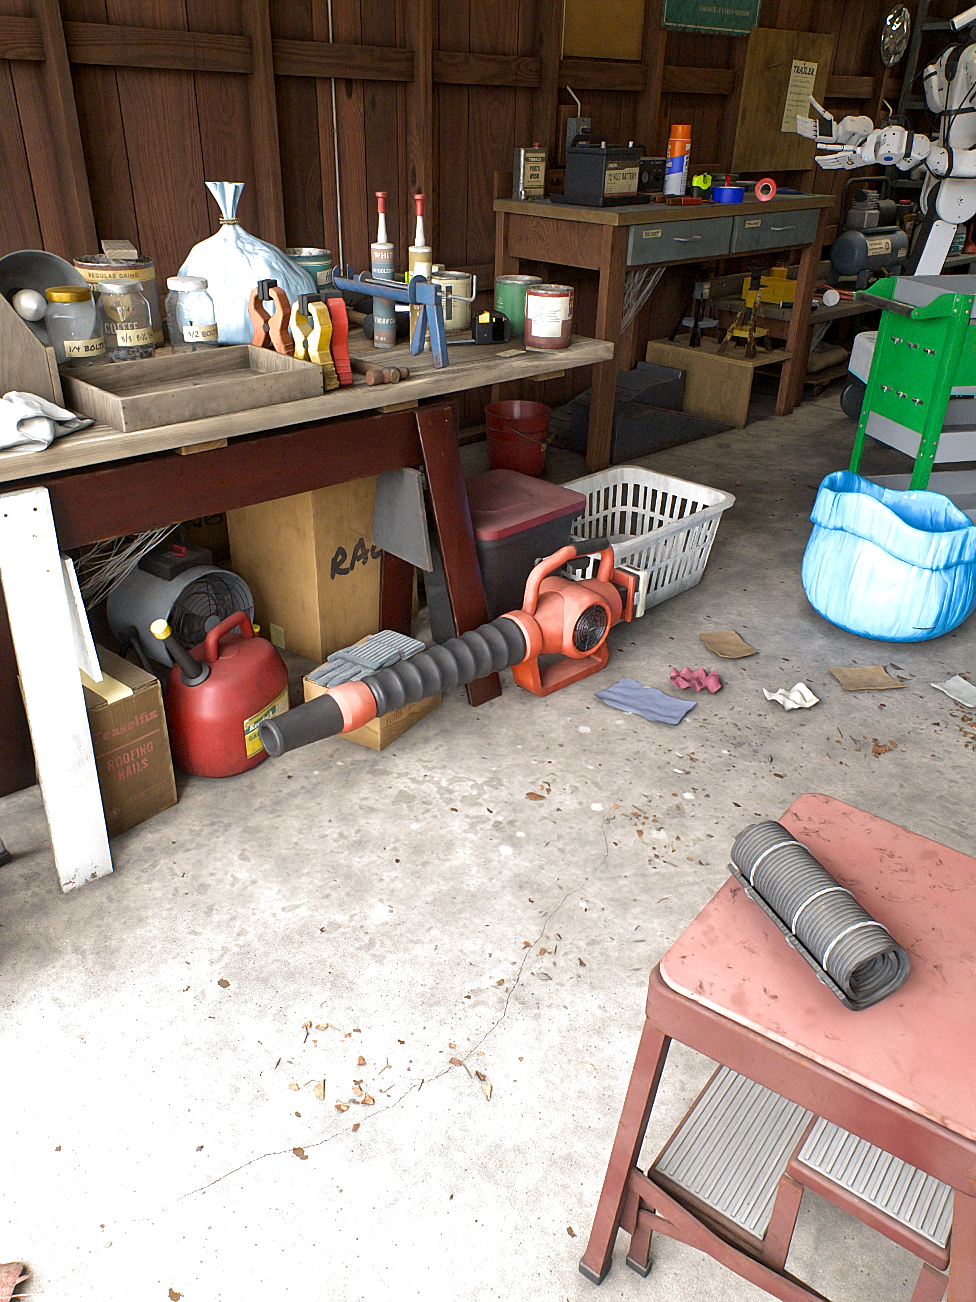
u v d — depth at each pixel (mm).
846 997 923
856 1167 983
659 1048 985
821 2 4722
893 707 2356
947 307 2781
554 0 3613
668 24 4027
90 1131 1347
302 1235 1231
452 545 2168
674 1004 949
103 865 1776
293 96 3168
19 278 2047
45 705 1654
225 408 1769
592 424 3718
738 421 4401
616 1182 1100
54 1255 1207
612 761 2130
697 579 2907
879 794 2053
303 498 2277
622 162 3541
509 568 2352
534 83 3734
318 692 2163
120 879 1773
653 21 4026
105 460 1641
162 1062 1442
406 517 2158
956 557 2461
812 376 4894
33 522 1587
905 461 4033
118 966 1597
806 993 941
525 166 3644
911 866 1105
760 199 3885
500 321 2327
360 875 1796
